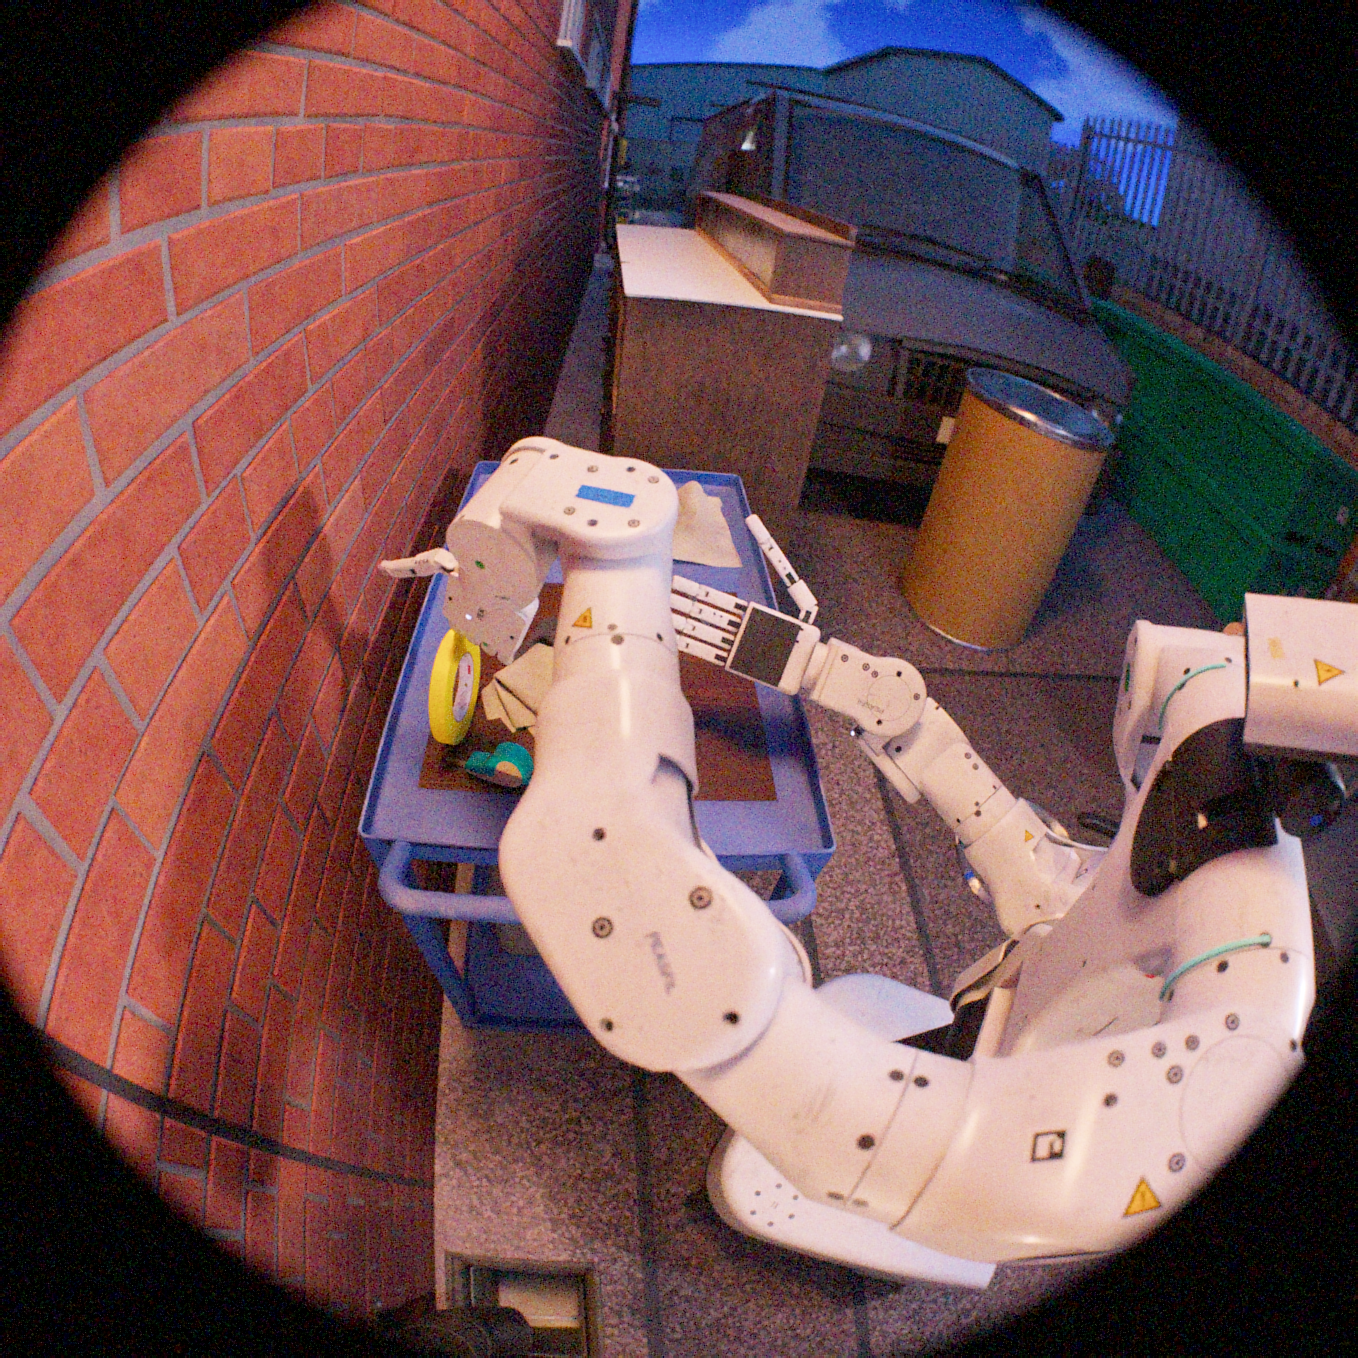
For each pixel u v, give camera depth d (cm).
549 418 338.7
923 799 181.2
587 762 33.0
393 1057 85.4
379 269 69.0
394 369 84.8
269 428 50.3
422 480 109.1
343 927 72.3
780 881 76.5
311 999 59.3
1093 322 276.1
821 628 232.6
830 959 143.2
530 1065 117.5
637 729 34.1
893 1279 72.8
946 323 226.6
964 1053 58.1
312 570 64.6
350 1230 51.5
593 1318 76.9
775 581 156.6
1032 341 233.1
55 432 22.2
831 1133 20.8
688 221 522.6
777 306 111.1
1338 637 21.9
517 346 199.9
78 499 25.6
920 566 238.0
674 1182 101.5
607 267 696.2
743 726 83.5
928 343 222.9
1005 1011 56.8
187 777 40.6
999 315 235.0
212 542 43.0
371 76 46.7
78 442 24.6
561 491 42.0
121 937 28.6
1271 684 22.6
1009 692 219.5
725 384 122.5
